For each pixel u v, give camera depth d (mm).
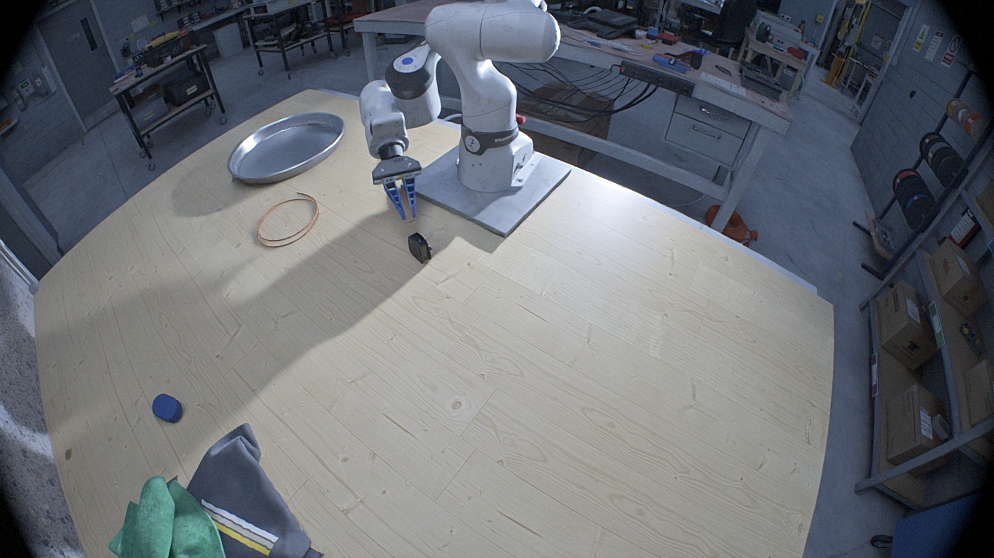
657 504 430
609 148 1742
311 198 826
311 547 384
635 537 404
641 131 2588
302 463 456
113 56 3302
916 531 604
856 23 4451
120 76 2161
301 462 457
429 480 456
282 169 910
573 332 607
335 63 3648
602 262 707
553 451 484
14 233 1221
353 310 626
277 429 484
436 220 773
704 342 594
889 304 1301
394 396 531
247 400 509
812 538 876
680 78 1297
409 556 390
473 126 711
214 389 514
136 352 540
